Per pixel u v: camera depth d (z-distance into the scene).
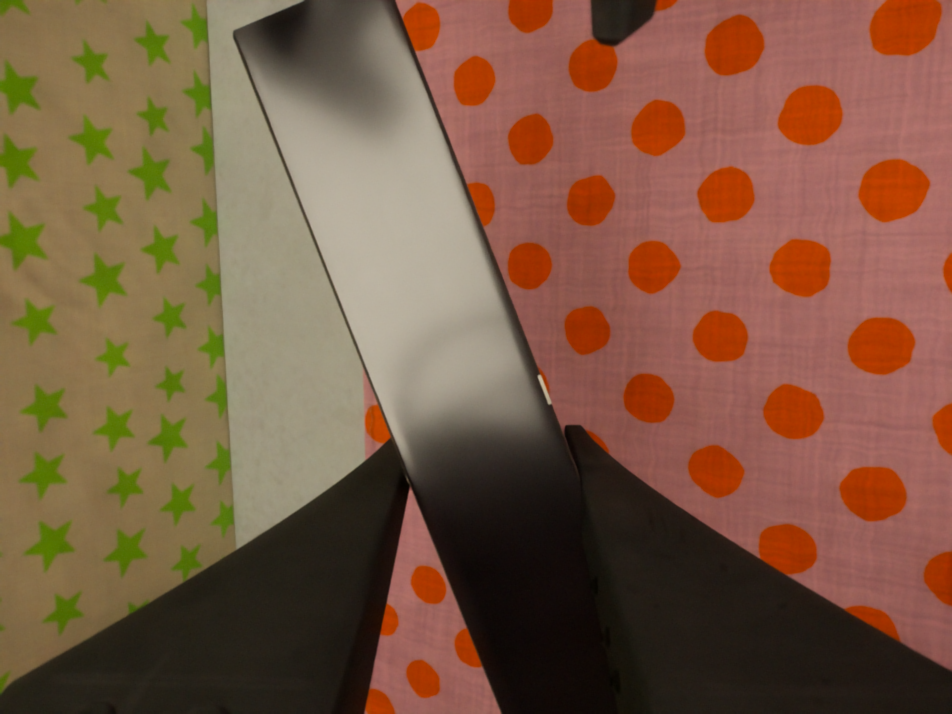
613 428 0.408
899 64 0.319
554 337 0.419
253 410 0.550
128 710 0.075
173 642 0.085
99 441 0.466
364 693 0.093
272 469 0.549
